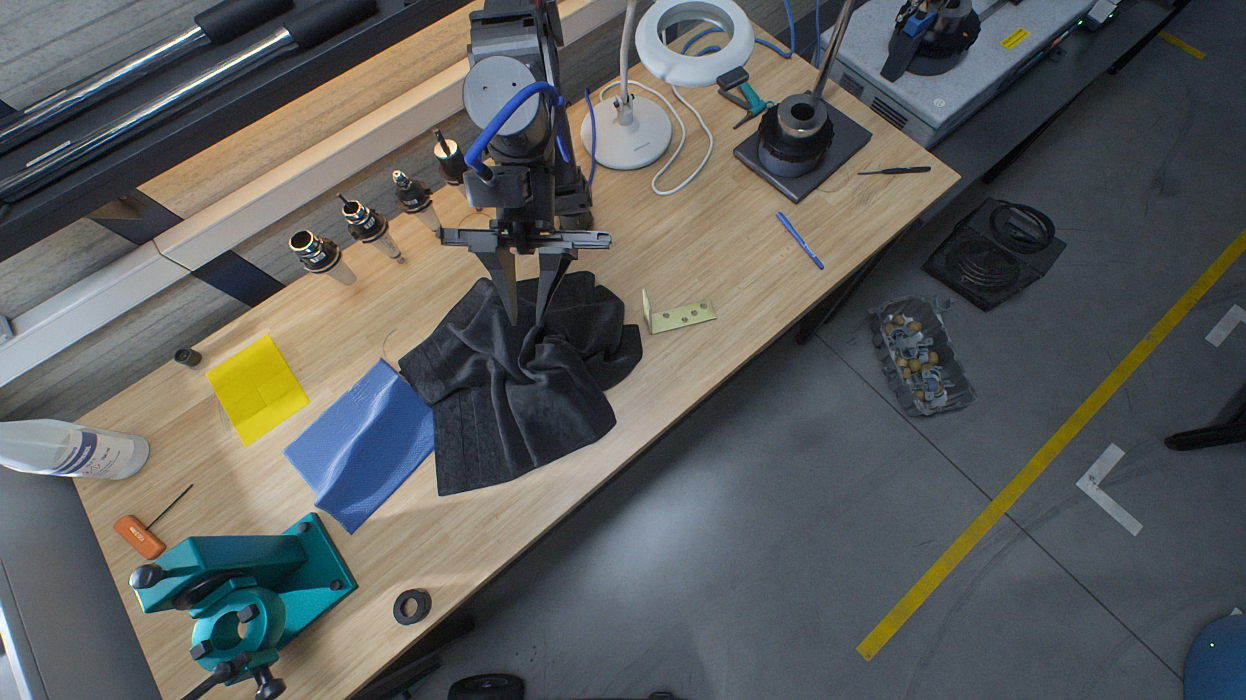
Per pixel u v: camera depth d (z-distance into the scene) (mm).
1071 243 1935
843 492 1632
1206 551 1544
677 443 1701
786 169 927
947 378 1711
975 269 1862
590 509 1633
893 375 1731
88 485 800
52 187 545
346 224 996
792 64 1082
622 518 1621
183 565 570
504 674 1449
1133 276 1879
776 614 1513
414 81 874
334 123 836
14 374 759
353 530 765
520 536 757
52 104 560
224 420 833
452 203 976
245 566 625
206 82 568
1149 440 1666
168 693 696
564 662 1482
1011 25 1148
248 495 789
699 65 598
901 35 1012
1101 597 1507
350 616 724
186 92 563
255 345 879
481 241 448
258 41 581
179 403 845
